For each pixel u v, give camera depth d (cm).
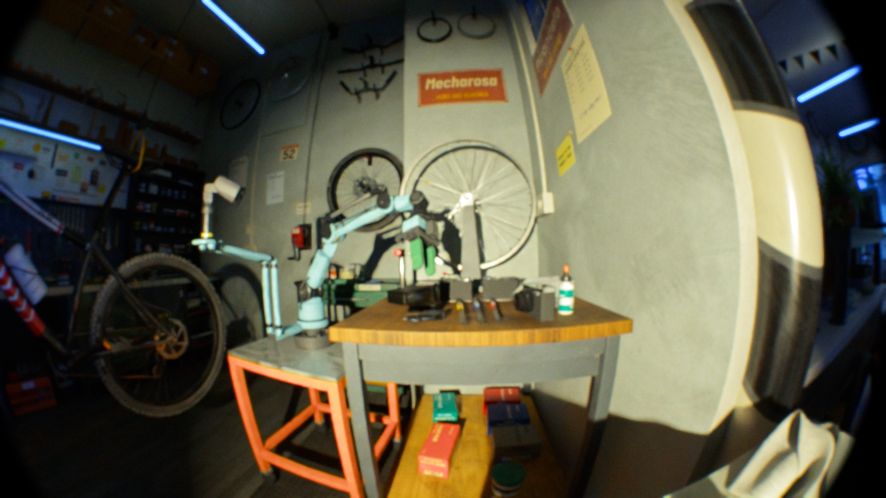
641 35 28.4
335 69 207.8
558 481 56.4
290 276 208.3
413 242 63.7
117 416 68.0
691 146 25.5
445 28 131.9
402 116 197.2
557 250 94.7
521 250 124.6
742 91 15.0
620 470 36.0
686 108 24.4
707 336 23.3
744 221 18.3
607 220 55.9
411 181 132.6
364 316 61.1
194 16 131.0
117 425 61.7
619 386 45.8
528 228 102.1
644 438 32.2
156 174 164.9
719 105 18.7
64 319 71.4
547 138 95.0
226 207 221.8
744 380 16.8
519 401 100.5
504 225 125.9
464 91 129.3
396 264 195.4
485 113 128.0
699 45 18.7
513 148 125.8
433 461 66.9
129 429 64.9
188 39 155.6
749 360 16.8
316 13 184.7
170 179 194.6
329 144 205.6
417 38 134.2
